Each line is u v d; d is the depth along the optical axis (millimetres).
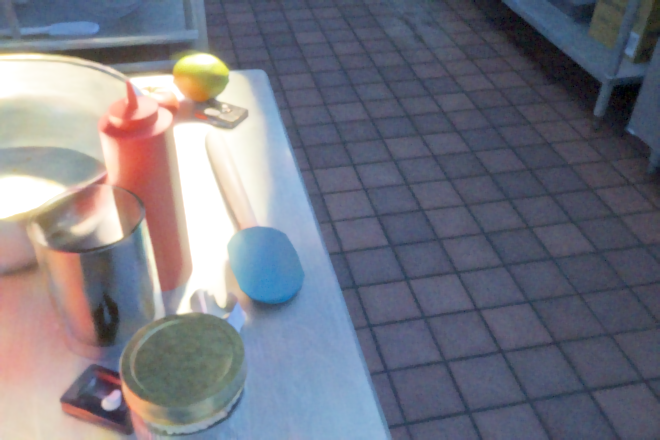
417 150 2480
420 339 1737
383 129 2597
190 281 594
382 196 2241
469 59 3137
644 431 1535
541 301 1860
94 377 497
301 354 530
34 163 703
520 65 3091
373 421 483
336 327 554
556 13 2960
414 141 2531
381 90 2862
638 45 2505
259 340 541
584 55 2608
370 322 1782
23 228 514
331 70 3011
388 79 2947
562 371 1666
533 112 2733
